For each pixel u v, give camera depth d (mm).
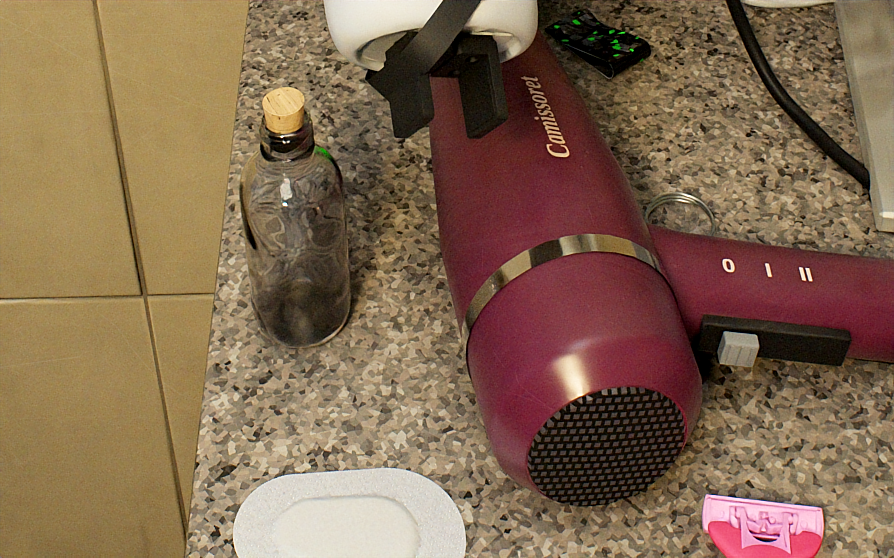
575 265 470
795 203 603
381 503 487
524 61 567
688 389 459
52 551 1029
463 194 520
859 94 642
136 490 993
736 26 649
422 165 628
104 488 991
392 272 577
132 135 819
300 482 497
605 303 458
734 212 600
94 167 832
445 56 442
